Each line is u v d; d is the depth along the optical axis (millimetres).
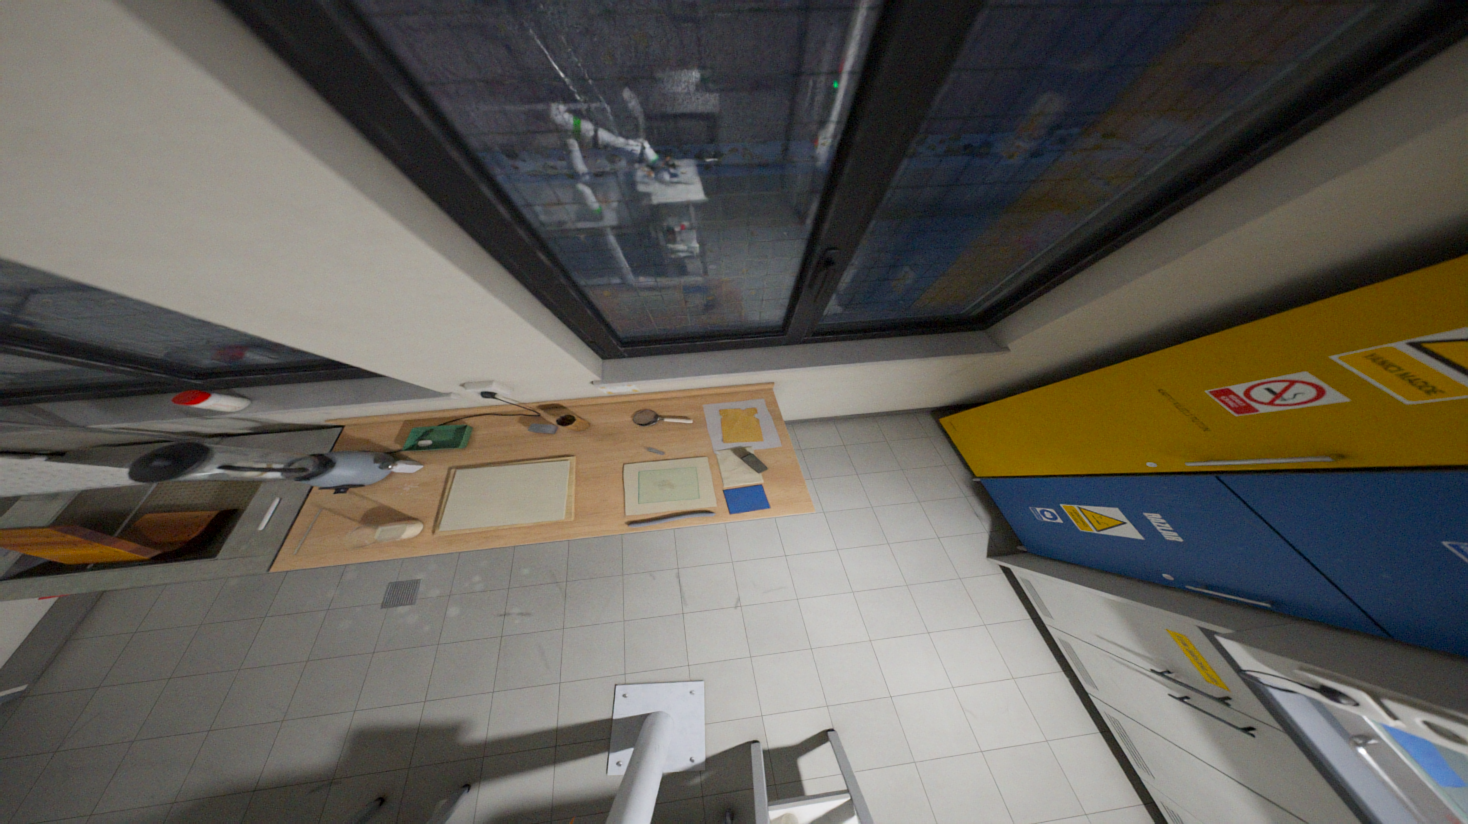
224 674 1370
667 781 1203
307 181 323
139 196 321
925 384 1420
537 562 1612
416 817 1153
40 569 904
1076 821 1152
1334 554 750
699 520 937
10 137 266
